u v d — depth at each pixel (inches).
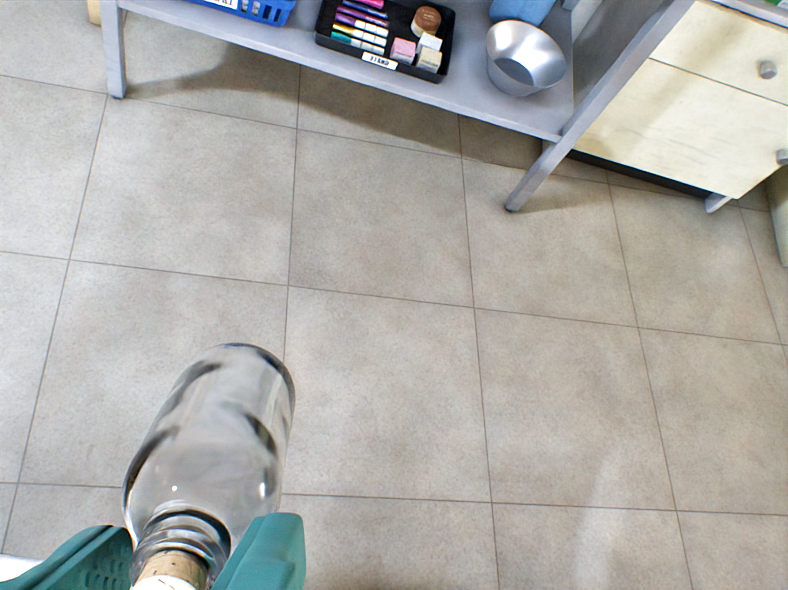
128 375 51.34
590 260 69.79
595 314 66.76
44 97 60.26
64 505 46.19
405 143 69.94
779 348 71.63
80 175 57.79
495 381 60.12
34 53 62.06
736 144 67.37
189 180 60.61
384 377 57.24
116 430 49.32
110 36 55.61
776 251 78.43
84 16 65.60
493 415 58.53
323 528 50.30
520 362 61.77
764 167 69.68
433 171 69.30
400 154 69.07
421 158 69.63
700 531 59.11
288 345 56.09
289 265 59.55
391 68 57.06
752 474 63.37
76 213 56.11
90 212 56.51
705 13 55.21
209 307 55.65
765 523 61.34
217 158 62.52
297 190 63.44
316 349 56.63
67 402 49.24
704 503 60.50
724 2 54.98
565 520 56.03
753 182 71.82
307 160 65.37
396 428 55.47
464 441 56.66
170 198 59.24
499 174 71.70
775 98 61.84
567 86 62.86
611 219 73.30
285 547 5.46
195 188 60.41
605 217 73.19
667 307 69.81
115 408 50.00
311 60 55.42
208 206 59.95
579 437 59.96
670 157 70.09
